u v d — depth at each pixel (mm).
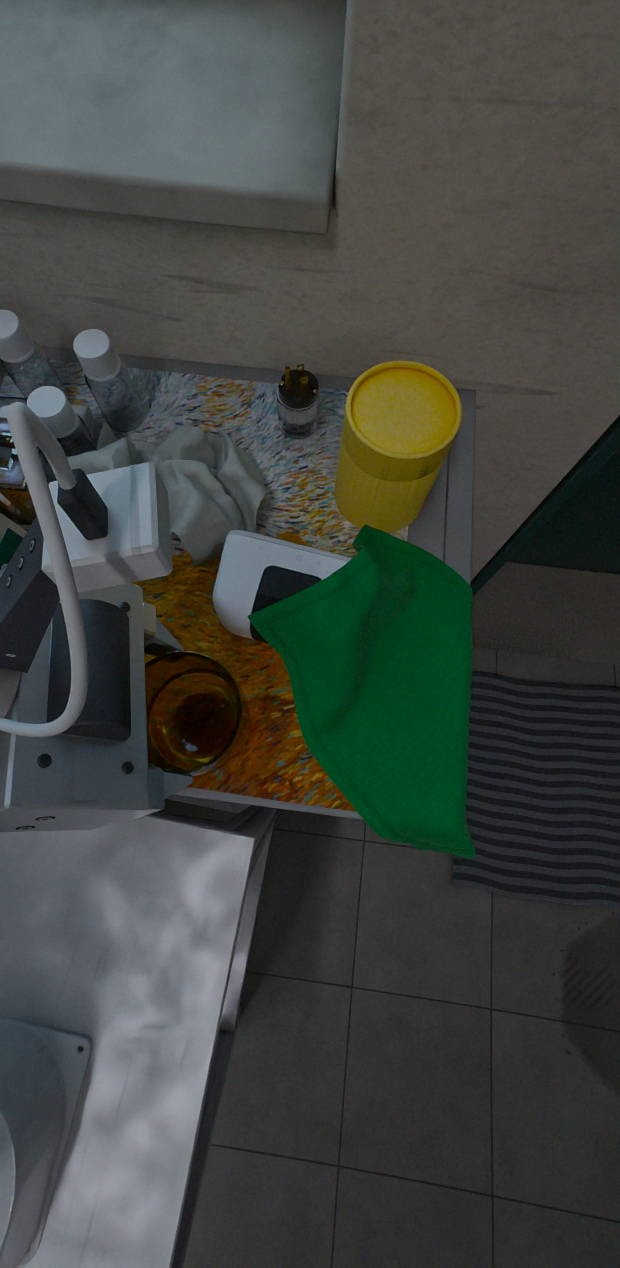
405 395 350
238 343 466
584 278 373
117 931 426
